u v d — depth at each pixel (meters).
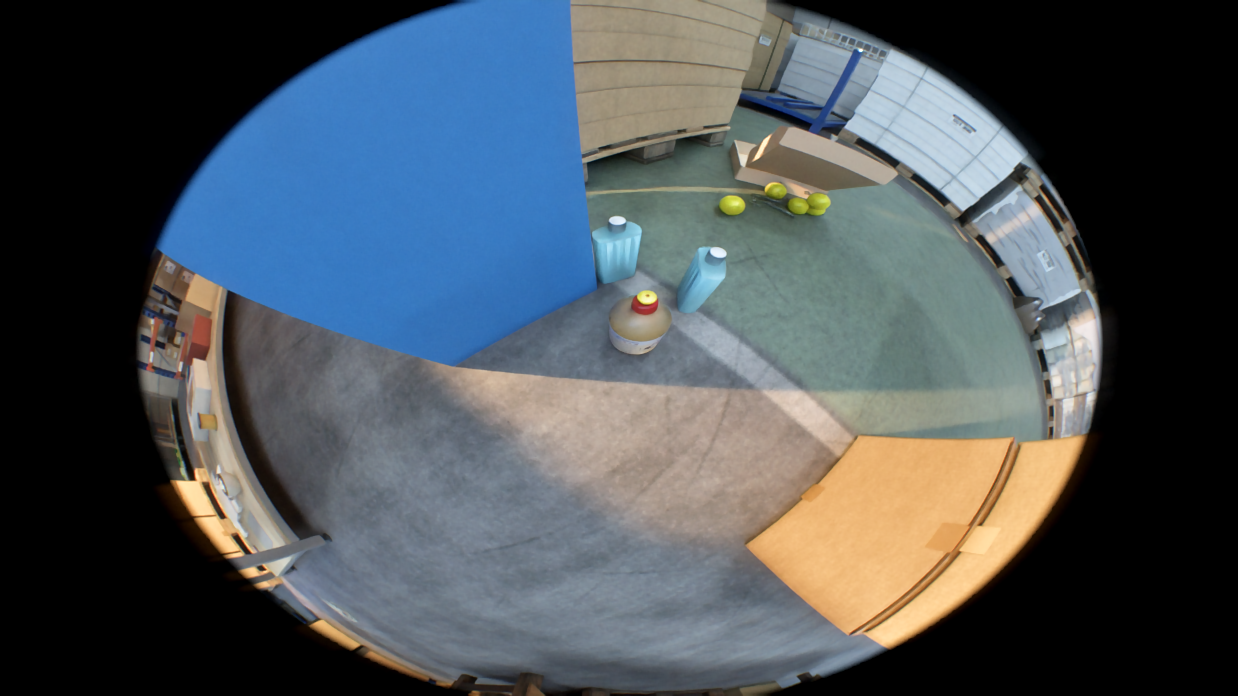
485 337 0.493
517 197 0.233
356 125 0.062
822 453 0.476
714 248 0.378
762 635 0.252
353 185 0.111
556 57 0.076
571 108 0.144
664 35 0.168
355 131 0.067
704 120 0.613
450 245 0.245
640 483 0.462
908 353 0.551
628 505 0.447
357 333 0.259
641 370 0.528
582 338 0.545
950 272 0.682
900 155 0.832
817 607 0.125
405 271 0.236
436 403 0.497
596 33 0.138
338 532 0.350
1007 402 0.488
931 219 0.818
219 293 0.401
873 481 0.320
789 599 0.325
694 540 0.419
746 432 0.493
